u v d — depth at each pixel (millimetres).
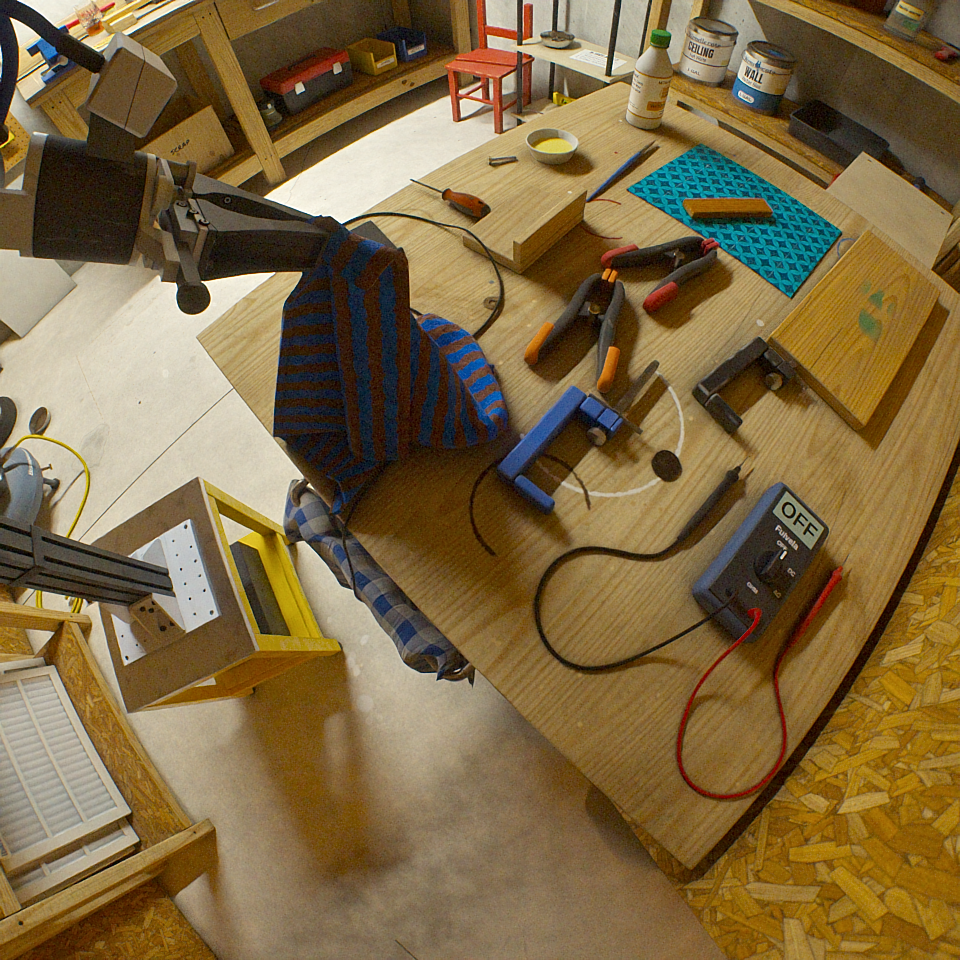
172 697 789
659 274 509
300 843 985
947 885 139
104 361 1564
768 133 1063
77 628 1129
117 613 666
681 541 400
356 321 303
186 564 757
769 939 202
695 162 586
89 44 981
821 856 229
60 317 1702
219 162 1619
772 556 353
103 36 989
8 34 85
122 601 646
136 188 150
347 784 1038
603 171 583
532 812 992
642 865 919
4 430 1457
